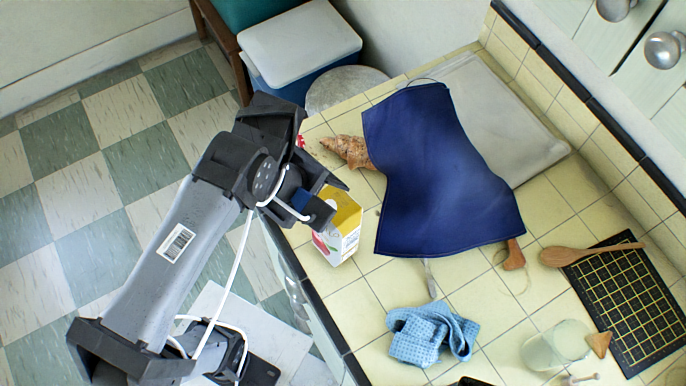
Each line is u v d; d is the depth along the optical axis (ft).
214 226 1.648
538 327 2.863
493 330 2.855
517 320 2.881
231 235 6.300
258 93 1.958
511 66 3.618
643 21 1.430
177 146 6.863
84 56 7.016
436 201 3.007
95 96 7.229
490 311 2.904
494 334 2.845
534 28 3.288
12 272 6.017
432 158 2.977
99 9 6.601
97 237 6.251
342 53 5.363
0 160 6.731
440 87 2.980
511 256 3.012
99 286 5.969
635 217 3.168
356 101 3.552
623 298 2.931
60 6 6.240
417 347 2.672
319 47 5.329
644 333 2.835
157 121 7.042
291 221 2.265
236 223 6.373
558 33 3.117
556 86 3.296
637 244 3.056
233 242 6.259
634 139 2.951
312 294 2.924
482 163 2.872
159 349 1.572
